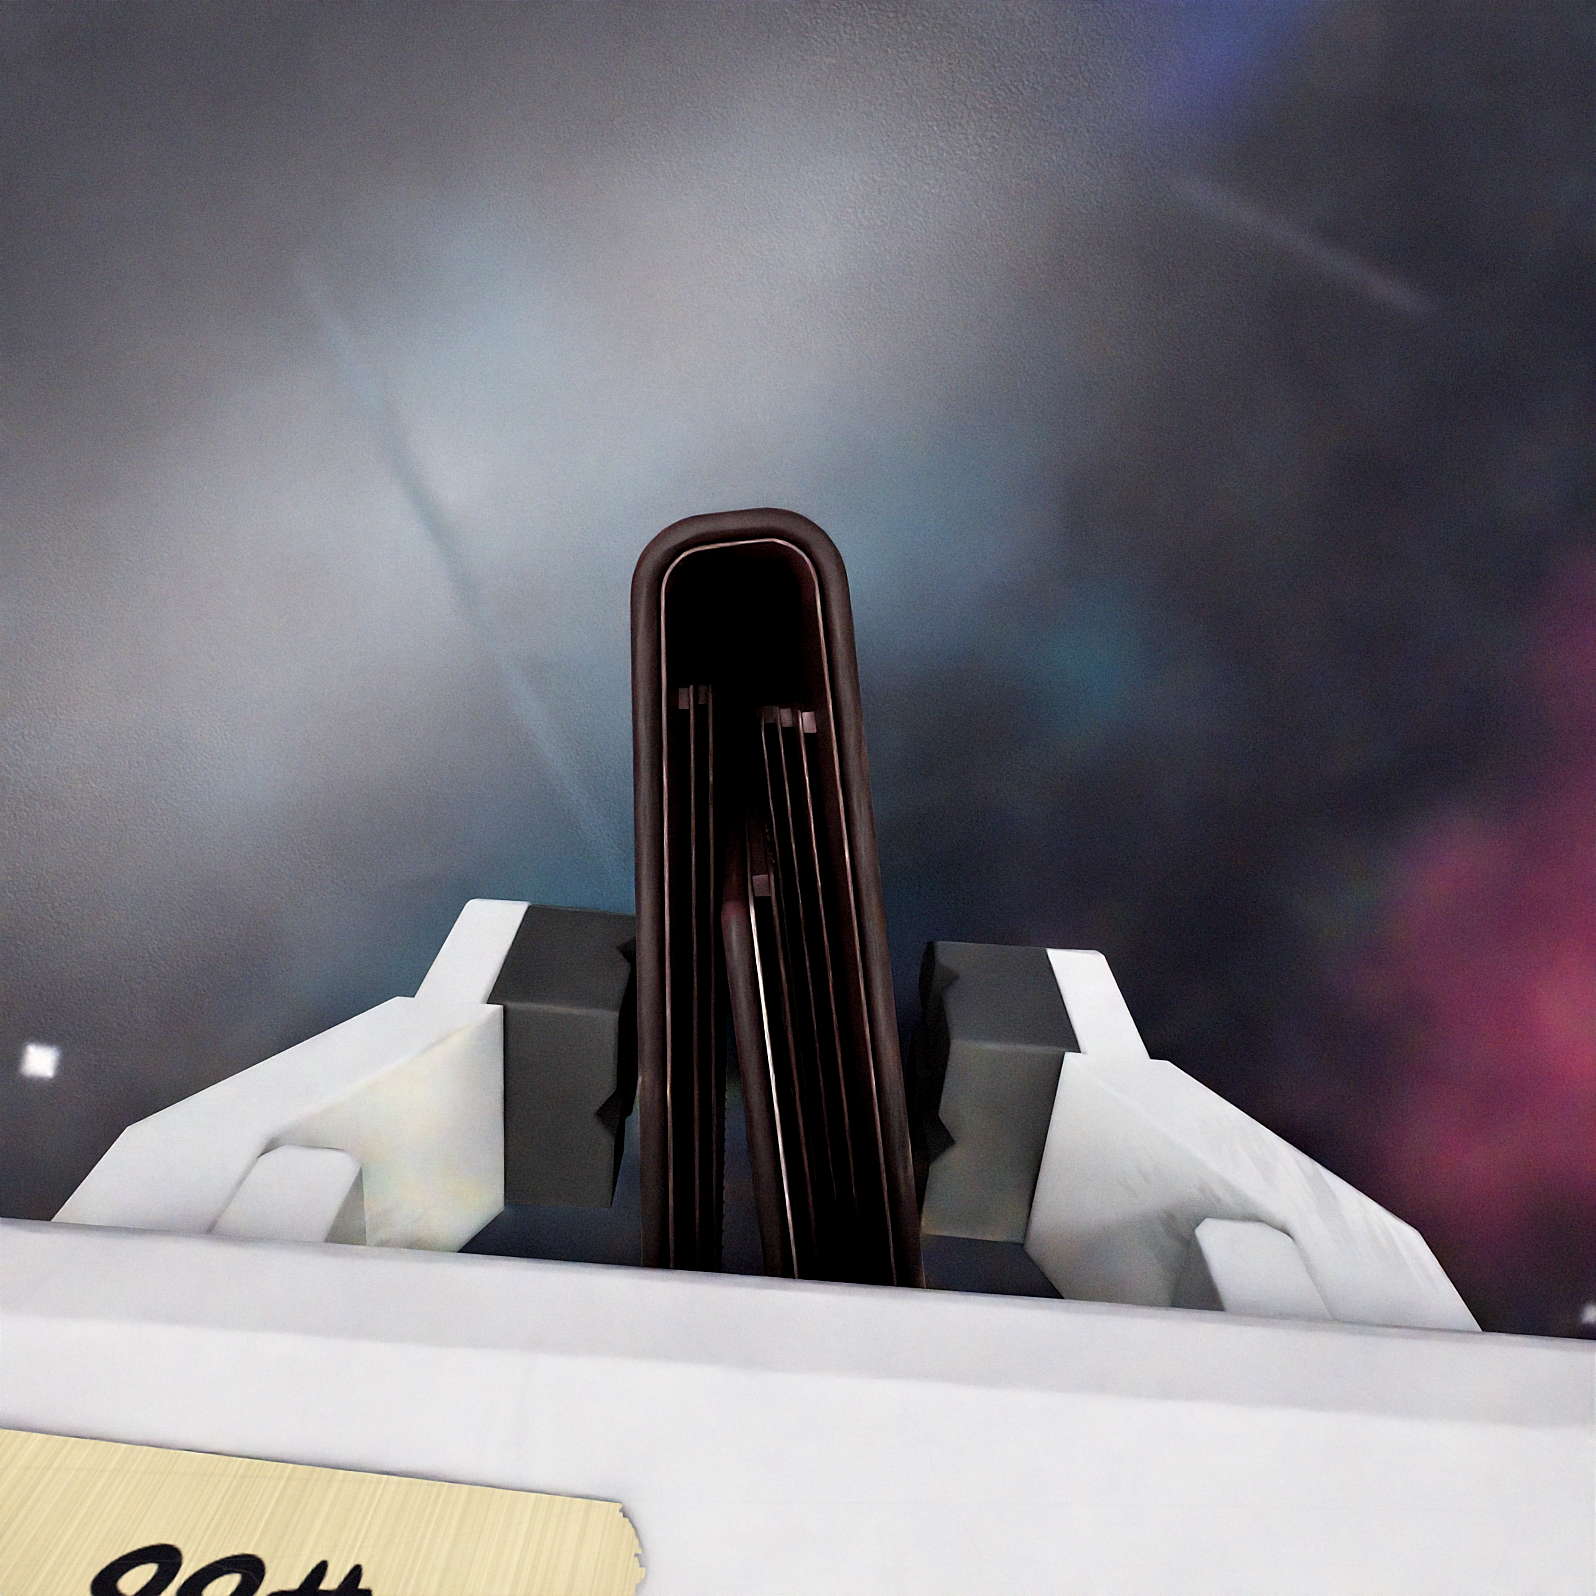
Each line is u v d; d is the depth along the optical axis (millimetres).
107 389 174
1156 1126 77
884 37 175
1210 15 177
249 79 171
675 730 83
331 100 171
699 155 175
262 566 177
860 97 175
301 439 176
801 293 178
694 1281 51
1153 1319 52
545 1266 51
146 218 172
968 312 179
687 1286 51
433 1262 51
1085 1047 85
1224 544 185
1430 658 189
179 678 178
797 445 180
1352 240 181
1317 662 188
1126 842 189
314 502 177
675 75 174
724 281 177
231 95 171
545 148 174
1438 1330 53
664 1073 77
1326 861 191
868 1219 99
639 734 74
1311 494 185
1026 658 185
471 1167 84
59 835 180
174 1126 67
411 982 185
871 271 178
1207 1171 73
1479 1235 199
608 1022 84
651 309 177
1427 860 192
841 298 178
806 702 98
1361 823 191
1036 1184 89
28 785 179
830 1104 120
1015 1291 195
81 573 176
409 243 174
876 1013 76
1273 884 191
